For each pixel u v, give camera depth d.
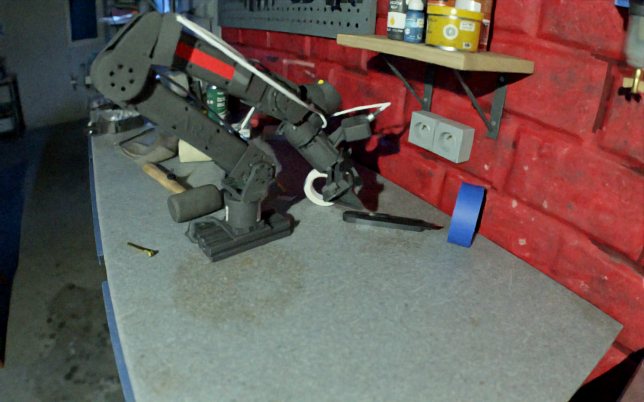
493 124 0.670
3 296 1.623
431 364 0.455
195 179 0.901
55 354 1.377
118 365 0.476
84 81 1.891
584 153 0.546
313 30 1.072
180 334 0.477
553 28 0.528
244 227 0.631
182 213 0.695
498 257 0.671
